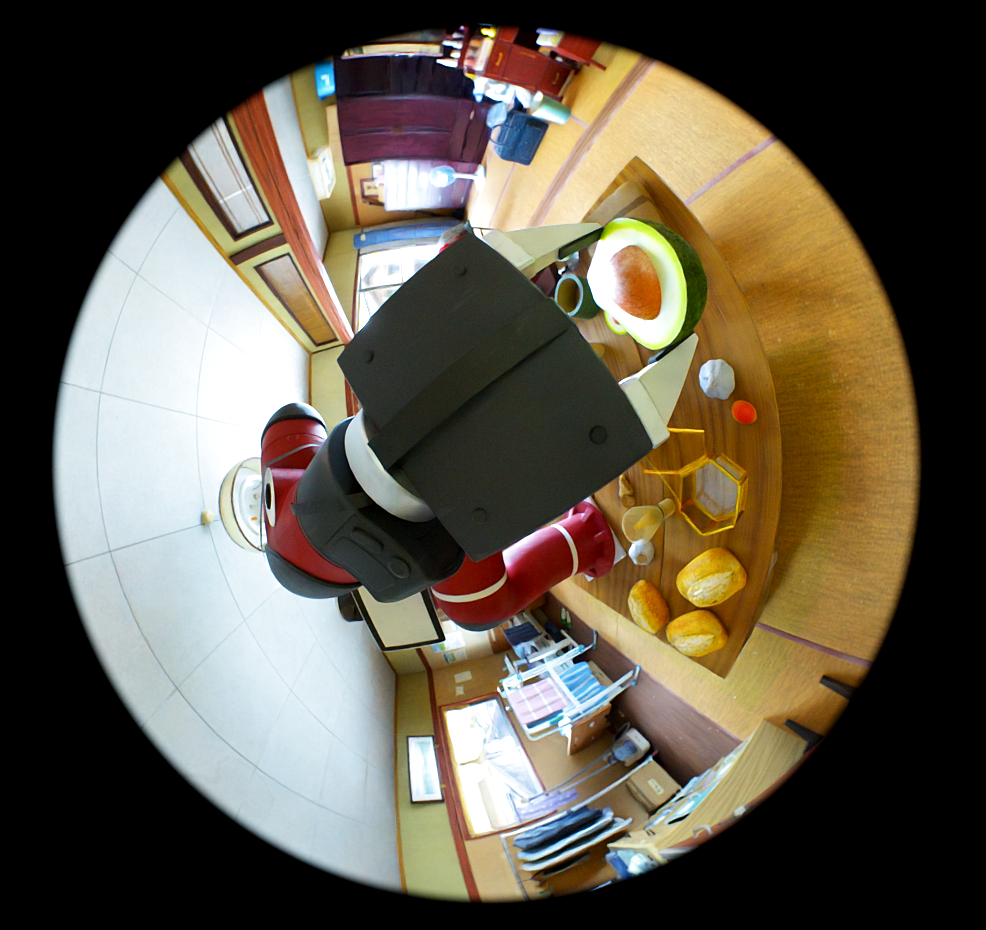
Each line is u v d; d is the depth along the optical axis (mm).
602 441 72
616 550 433
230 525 511
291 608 1115
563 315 67
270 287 970
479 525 90
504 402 78
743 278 285
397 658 2464
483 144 1021
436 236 2484
